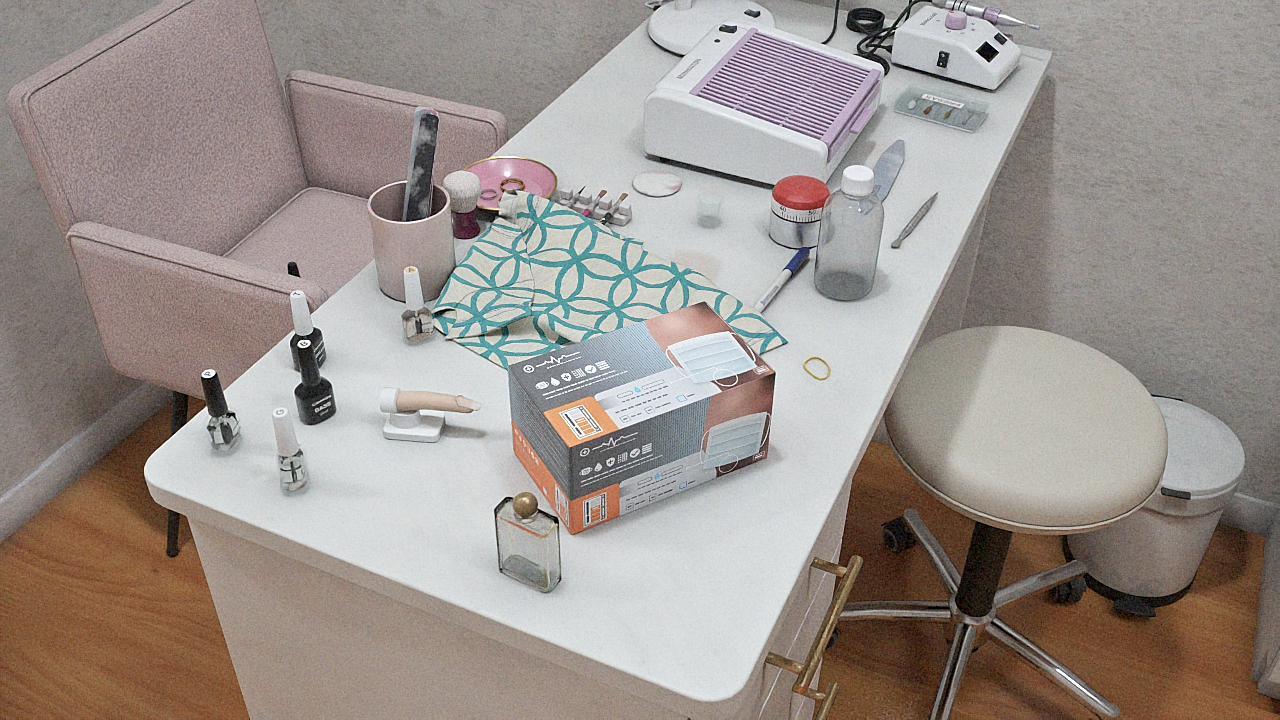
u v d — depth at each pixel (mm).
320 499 1028
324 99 1905
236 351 1574
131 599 1909
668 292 1256
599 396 988
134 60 1640
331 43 2317
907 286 1280
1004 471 1424
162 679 1796
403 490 1038
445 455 1072
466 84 2236
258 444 1079
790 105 1427
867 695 1796
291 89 1920
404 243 1196
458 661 1033
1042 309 1997
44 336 1968
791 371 1169
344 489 1038
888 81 1643
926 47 1632
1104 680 1823
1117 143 1788
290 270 1675
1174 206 1806
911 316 1240
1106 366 1574
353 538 995
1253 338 1871
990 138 1527
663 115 1422
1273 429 1944
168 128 1716
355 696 1148
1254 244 1787
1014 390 1530
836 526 1235
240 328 1540
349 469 1057
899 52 1658
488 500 1031
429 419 1094
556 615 938
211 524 1037
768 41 1536
